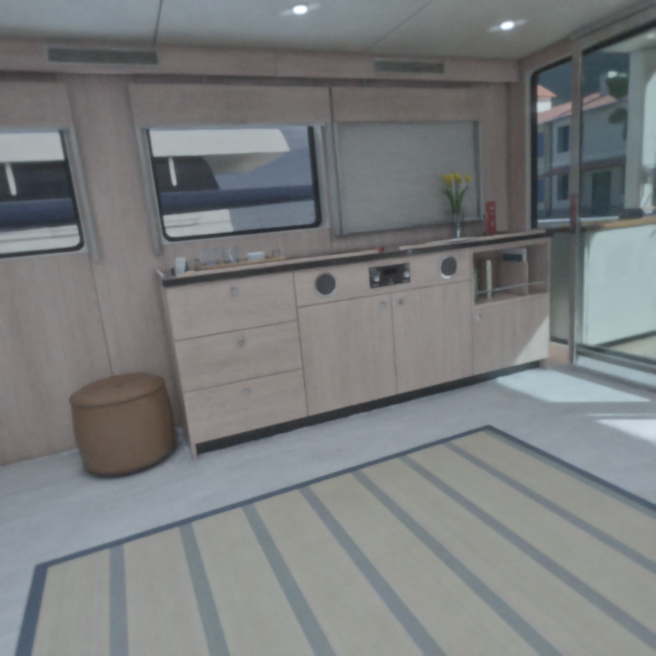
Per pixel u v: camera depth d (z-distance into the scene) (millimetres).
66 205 5424
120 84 2337
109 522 1848
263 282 2252
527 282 2888
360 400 2557
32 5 1804
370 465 2081
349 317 2453
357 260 2399
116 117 2353
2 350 2327
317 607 1340
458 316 2715
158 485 2089
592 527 1560
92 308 2448
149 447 2202
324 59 2586
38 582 1545
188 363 2179
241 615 1337
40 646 1296
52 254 2339
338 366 2474
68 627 1351
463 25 2396
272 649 1220
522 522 1616
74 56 2152
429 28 2394
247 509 1840
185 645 1256
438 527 1631
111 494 2051
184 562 1575
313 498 1872
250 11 2023
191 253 2590
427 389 2794
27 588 1529
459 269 2666
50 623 1372
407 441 2280
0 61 2058
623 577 1345
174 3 1891
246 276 2203
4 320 2310
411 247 2512
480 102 3053
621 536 1507
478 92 3036
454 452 2125
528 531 1569
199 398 2225
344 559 1519
